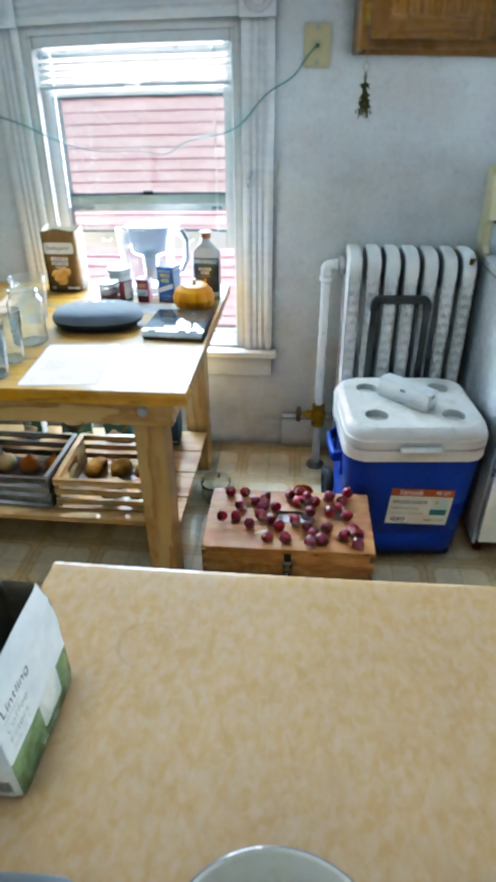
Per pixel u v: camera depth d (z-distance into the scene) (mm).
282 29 1882
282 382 2562
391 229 2185
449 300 2037
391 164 2067
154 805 480
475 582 1941
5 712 446
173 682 586
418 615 657
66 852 448
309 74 1944
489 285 1939
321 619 655
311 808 477
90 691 577
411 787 490
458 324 2078
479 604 669
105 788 493
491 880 425
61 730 540
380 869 435
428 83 1922
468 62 1877
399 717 548
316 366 2507
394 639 629
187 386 1490
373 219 2173
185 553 2087
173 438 2324
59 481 1933
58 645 551
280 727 542
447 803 477
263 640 631
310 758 515
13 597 538
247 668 600
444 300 2038
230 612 666
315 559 1659
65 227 2185
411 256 1998
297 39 1893
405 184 2098
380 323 2115
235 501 1803
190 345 1730
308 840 455
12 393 1506
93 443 2199
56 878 373
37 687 503
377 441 1770
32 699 493
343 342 2157
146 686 582
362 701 564
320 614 662
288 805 480
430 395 1817
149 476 1712
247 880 396
